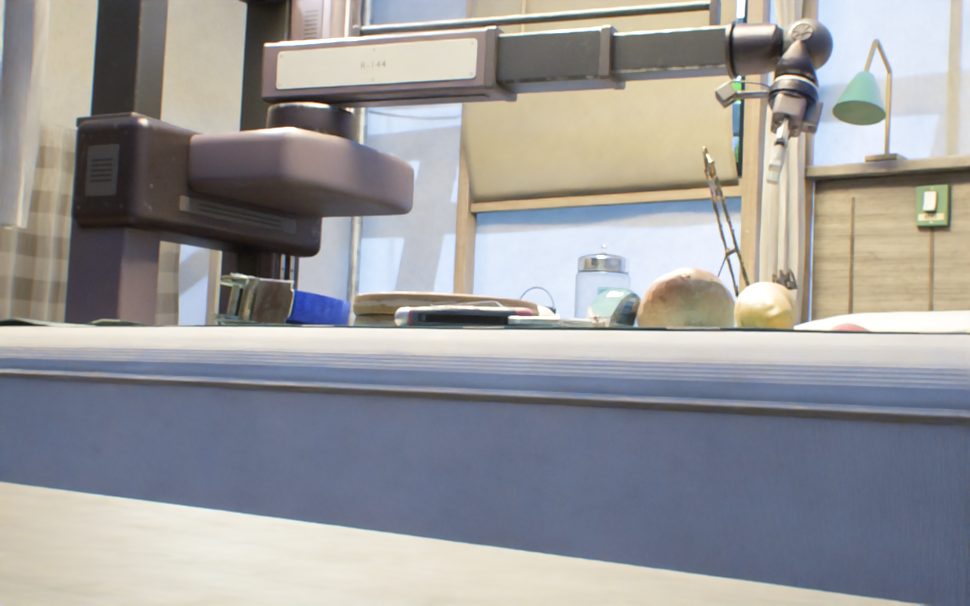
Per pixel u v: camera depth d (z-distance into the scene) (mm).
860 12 2911
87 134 2045
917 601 663
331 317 1083
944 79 2787
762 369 731
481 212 3462
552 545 796
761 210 2981
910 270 2689
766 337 754
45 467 1105
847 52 2922
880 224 2735
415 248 3632
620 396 775
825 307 2791
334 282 3688
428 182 3628
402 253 3656
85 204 2034
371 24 3755
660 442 758
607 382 785
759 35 1819
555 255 3354
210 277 3034
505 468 822
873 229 2743
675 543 746
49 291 2677
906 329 2240
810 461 702
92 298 2037
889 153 2700
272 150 1998
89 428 1075
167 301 2911
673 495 750
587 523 782
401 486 871
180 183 2064
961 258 2629
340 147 2050
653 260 3165
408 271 3641
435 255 3591
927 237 2674
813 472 701
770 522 713
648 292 1278
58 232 2695
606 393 783
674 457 751
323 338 951
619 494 771
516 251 3418
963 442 656
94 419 1072
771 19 3044
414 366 879
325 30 2300
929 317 2251
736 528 725
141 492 1029
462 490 840
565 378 803
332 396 916
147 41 2064
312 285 3627
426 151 3643
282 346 965
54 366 1112
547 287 3356
